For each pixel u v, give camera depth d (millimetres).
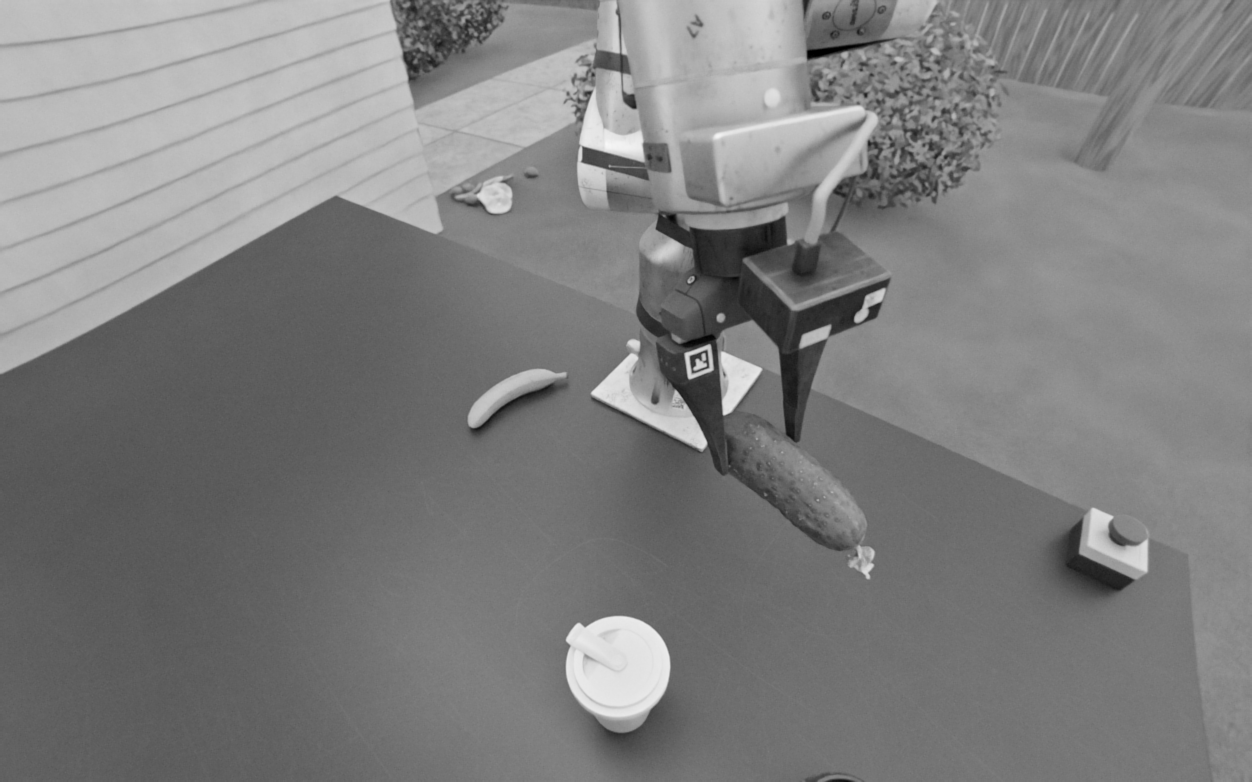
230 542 770
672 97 288
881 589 698
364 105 2379
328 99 2230
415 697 625
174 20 1699
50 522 798
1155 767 544
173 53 1726
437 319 1107
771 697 615
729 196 275
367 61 2295
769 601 697
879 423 890
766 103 281
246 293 1205
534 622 689
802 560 734
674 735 592
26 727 606
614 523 785
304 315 1137
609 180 668
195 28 1749
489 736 596
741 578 721
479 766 574
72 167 1635
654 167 326
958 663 625
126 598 710
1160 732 565
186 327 1130
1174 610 652
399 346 1056
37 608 703
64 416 957
